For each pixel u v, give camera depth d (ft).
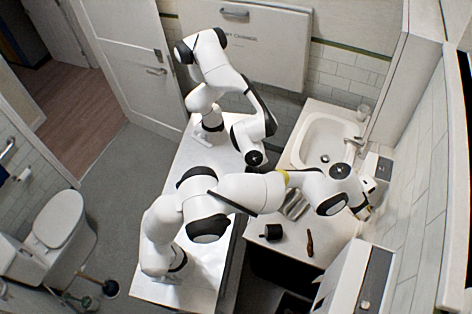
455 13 2.107
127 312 6.032
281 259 4.466
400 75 2.655
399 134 3.248
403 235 1.999
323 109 5.688
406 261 1.726
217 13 5.142
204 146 5.326
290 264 4.488
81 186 8.243
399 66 2.585
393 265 1.949
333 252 4.001
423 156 2.142
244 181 2.342
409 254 1.722
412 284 1.474
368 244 2.056
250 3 4.874
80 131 9.669
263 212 2.461
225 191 2.299
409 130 2.909
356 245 2.062
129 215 7.585
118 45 6.437
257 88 6.807
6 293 3.584
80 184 8.246
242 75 3.349
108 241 7.143
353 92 5.626
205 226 2.251
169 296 3.770
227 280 5.878
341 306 1.807
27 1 9.920
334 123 5.527
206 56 3.220
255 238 4.227
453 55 1.907
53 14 9.873
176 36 6.543
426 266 1.387
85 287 6.392
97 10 5.805
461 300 0.941
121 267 6.709
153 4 4.918
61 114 10.347
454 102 1.600
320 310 2.160
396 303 1.586
